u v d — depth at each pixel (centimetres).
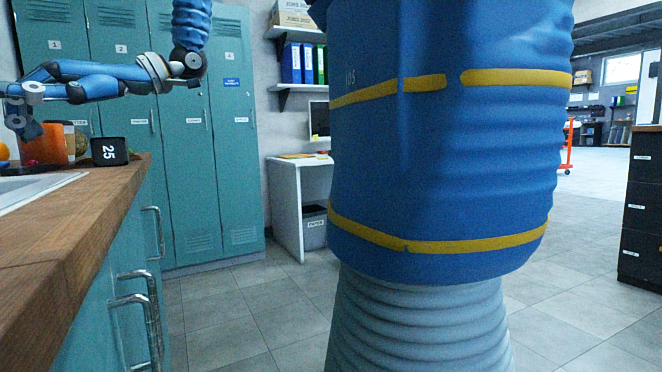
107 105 191.7
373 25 49.8
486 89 40.0
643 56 768.8
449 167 41.9
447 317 53.3
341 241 58.6
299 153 302.7
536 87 41.9
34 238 19.7
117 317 38.4
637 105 787.6
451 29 41.2
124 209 38.5
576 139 1209.2
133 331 48.2
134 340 48.2
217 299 190.9
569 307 169.6
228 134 224.2
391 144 46.9
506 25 41.2
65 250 17.4
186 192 217.0
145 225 86.8
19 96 52.3
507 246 46.4
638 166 179.8
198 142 216.3
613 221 309.7
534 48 41.2
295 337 153.2
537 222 48.8
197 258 225.7
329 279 211.2
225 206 229.6
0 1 163.9
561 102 46.1
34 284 13.4
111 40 188.5
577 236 273.1
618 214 331.8
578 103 1247.4
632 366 127.6
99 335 29.6
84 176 51.1
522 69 40.5
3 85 50.9
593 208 357.8
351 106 59.6
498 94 40.4
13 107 54.7
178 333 159.6
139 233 70.7
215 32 212.3
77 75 58.3
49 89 54.6
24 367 11.4
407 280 48.9
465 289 55.2
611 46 1139.2
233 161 228.0
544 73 41.8
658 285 178.9
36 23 173.2
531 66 41.0
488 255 46.2
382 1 46.3
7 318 11.0
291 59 258.7
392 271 48.9
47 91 54.3
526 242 47.9
